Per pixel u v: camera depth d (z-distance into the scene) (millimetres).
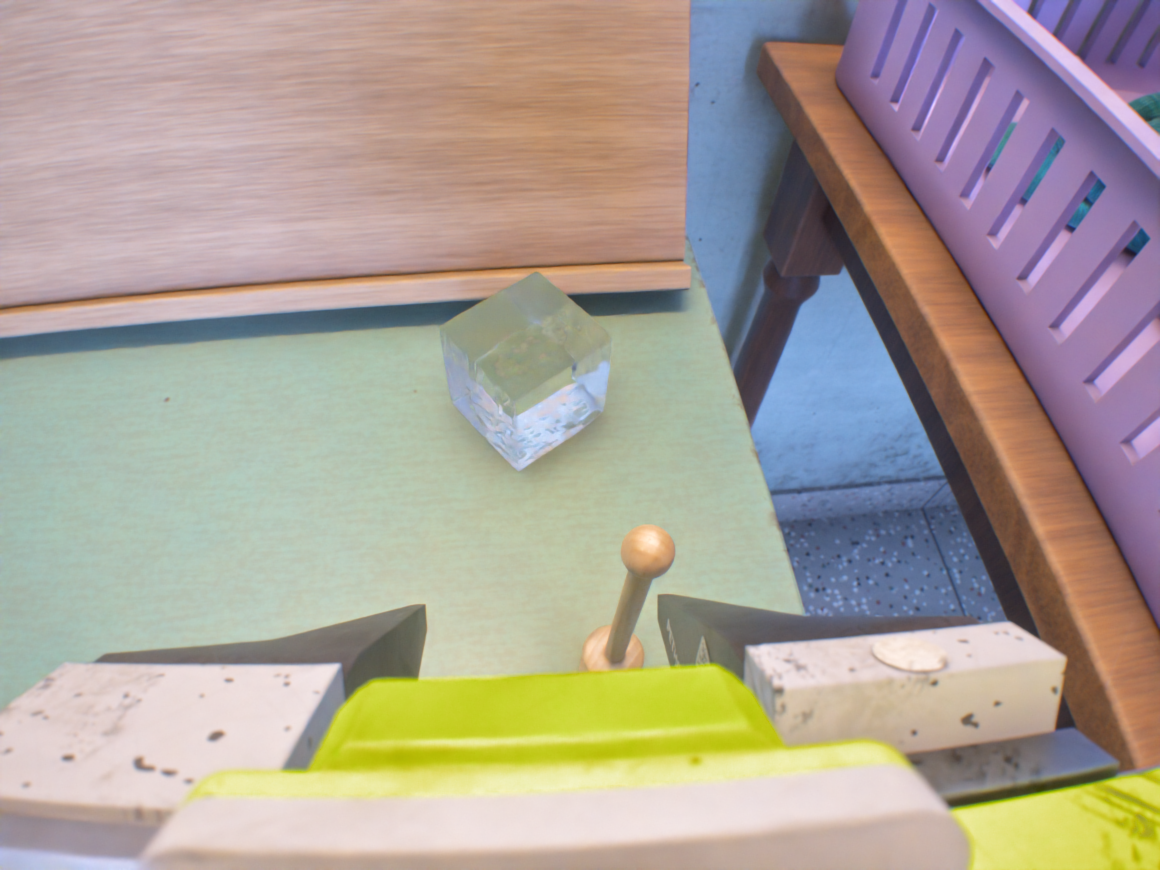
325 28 275
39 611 240
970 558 1092
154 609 244
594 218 321
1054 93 232
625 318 335
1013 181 262
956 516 1138
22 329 299
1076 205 235
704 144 524
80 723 65
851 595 1052
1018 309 267
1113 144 209
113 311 302
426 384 308
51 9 256
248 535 263
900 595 1053
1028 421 257
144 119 280
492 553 262
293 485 276
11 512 263
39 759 59
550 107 298
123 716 67
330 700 76
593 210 319
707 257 626
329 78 283
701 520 273
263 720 68
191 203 298
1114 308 218
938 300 294
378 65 283
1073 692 212
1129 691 196
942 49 295
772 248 522
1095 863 54
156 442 286
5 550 253
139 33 266
